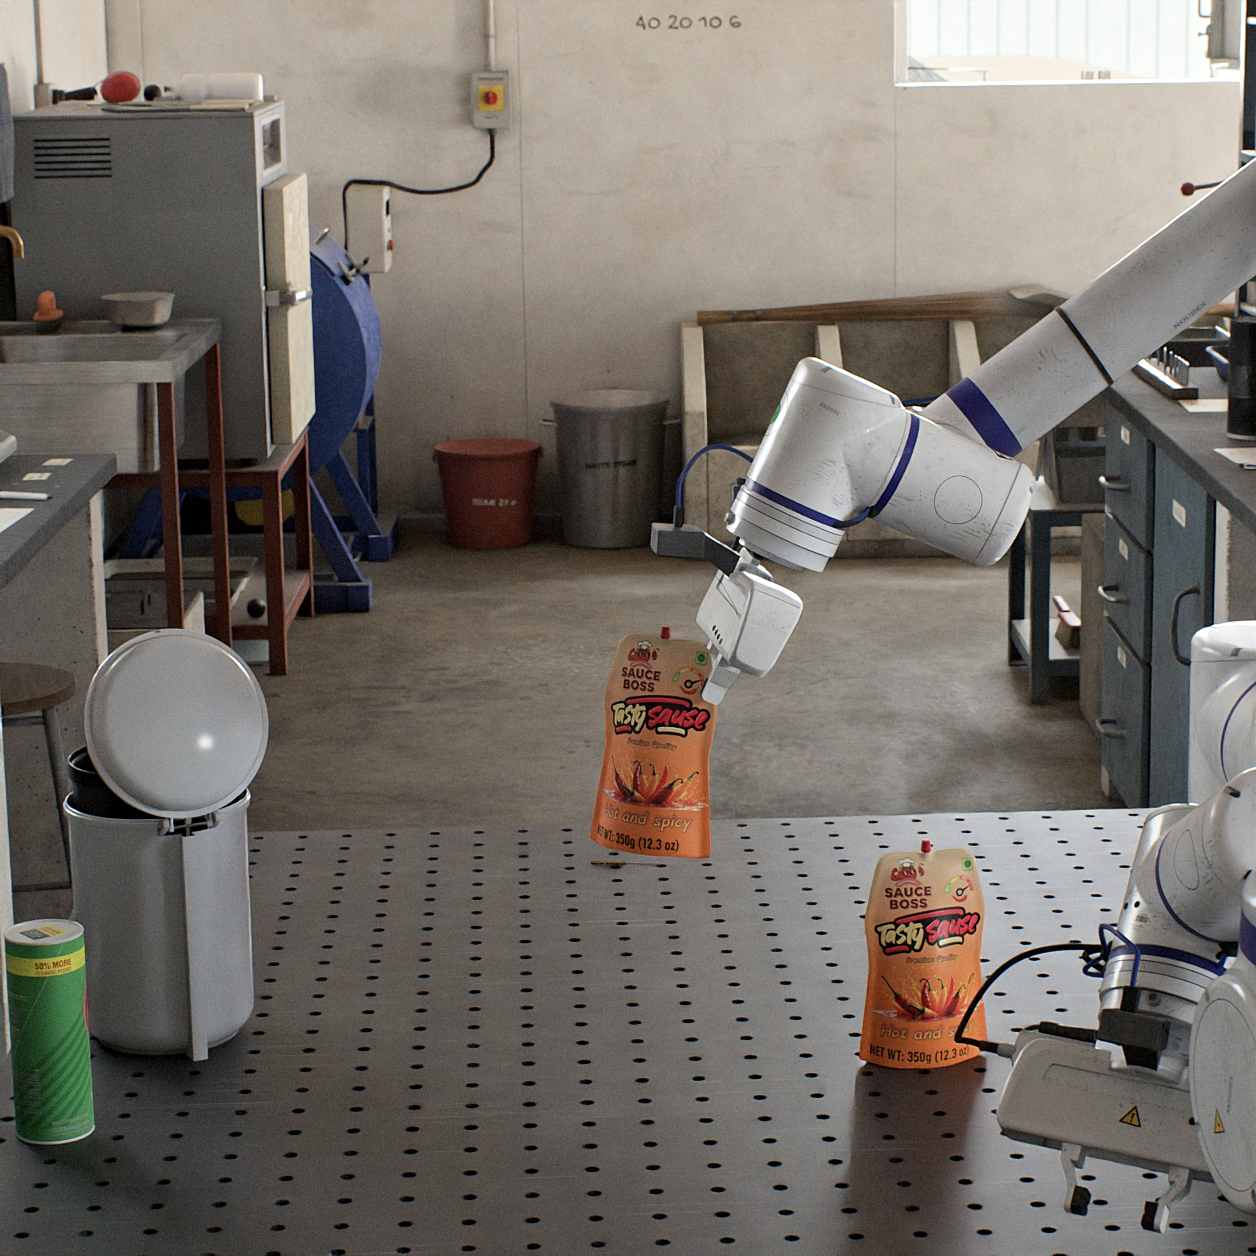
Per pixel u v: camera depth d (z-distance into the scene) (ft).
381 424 30.723
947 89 30.055
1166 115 30.109
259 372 24.351
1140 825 11.647
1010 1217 8.053
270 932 10.534
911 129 30.134
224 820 9.273
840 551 29.151
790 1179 8.330
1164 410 18.566
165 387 21.608
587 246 30.364
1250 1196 6.641
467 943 10.382
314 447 27.250
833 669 24.640
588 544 29.898
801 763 21.787
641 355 30.585
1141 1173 8.328
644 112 30.097
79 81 28.417
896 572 28.468
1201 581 16.850
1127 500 19.327
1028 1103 7.518
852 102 30.080
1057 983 9.878
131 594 23.623
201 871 9.237
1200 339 23.179
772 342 30.356
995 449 9.413
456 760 22.026
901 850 11.376
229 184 24.048
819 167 30.208
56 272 24.186
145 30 29.928
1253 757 9.297
